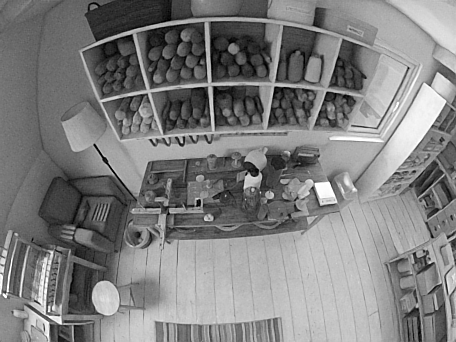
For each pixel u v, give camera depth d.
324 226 1.896
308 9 0.509
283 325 1.232
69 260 0.946
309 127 1.065
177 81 0.809
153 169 1.482
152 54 0.655
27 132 0.805
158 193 1.327
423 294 0.767
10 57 0.278
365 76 0.763
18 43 0.282
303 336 1.133
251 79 0.818
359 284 1.400
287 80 0.837
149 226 1.162
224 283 1.524
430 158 1.408
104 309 0.896
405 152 1.278
